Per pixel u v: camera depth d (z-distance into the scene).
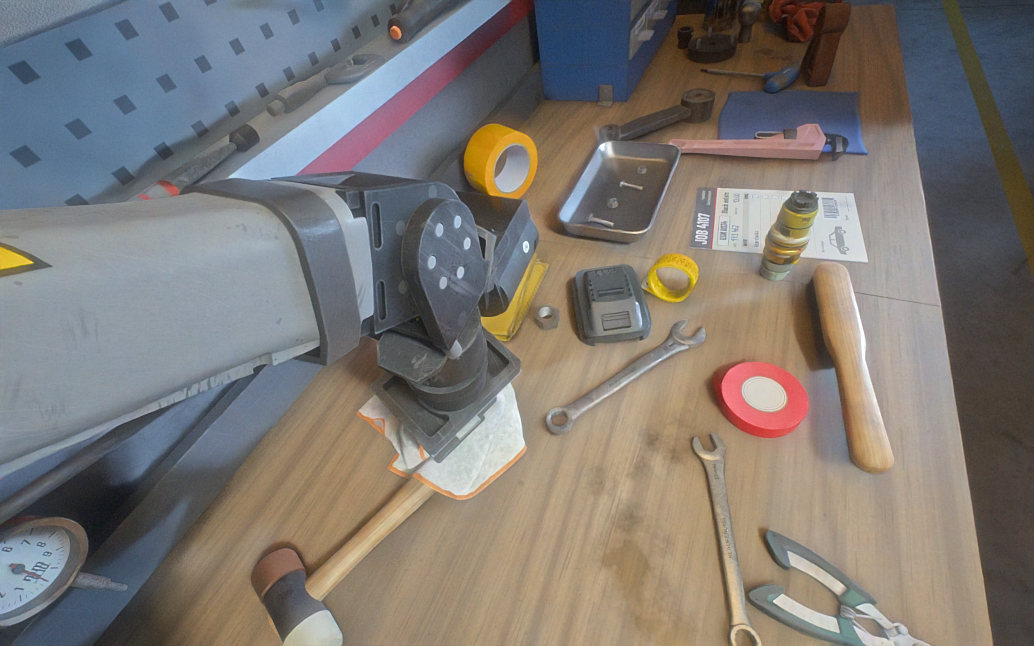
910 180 0.615
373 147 0.602
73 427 0.096
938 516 0.355
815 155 0.672
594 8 0.806
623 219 0.644
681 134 0.794
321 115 0.356
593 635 0.343
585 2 0.805
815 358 0.463
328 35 0.464
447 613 0.369
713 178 0.694
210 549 0.439
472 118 0.800
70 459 0.143
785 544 0.352
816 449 0.404
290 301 0.135
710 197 0.663
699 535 0.375
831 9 0.755
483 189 0.707
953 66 2.453
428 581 0.387
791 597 0.337
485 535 0.404
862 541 0.353
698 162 0.729
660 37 1.051
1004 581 1.003
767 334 0.492
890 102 0.748
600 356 0.511
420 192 0.177
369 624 0.373
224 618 0.395
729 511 0.378
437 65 0.680
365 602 0.385
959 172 1.895
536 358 0.524
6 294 0.081
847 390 0.397
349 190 0.149
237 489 0.478
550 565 0.379
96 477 0.396
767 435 0.414
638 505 0.399
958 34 2.677
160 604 0.413
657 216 0.657
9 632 0.351
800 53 0.921
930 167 1.947
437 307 0.192
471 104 0.787
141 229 0.103
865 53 0.874
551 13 0.843
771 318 0.505
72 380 0.092
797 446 0.409
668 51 1.042
